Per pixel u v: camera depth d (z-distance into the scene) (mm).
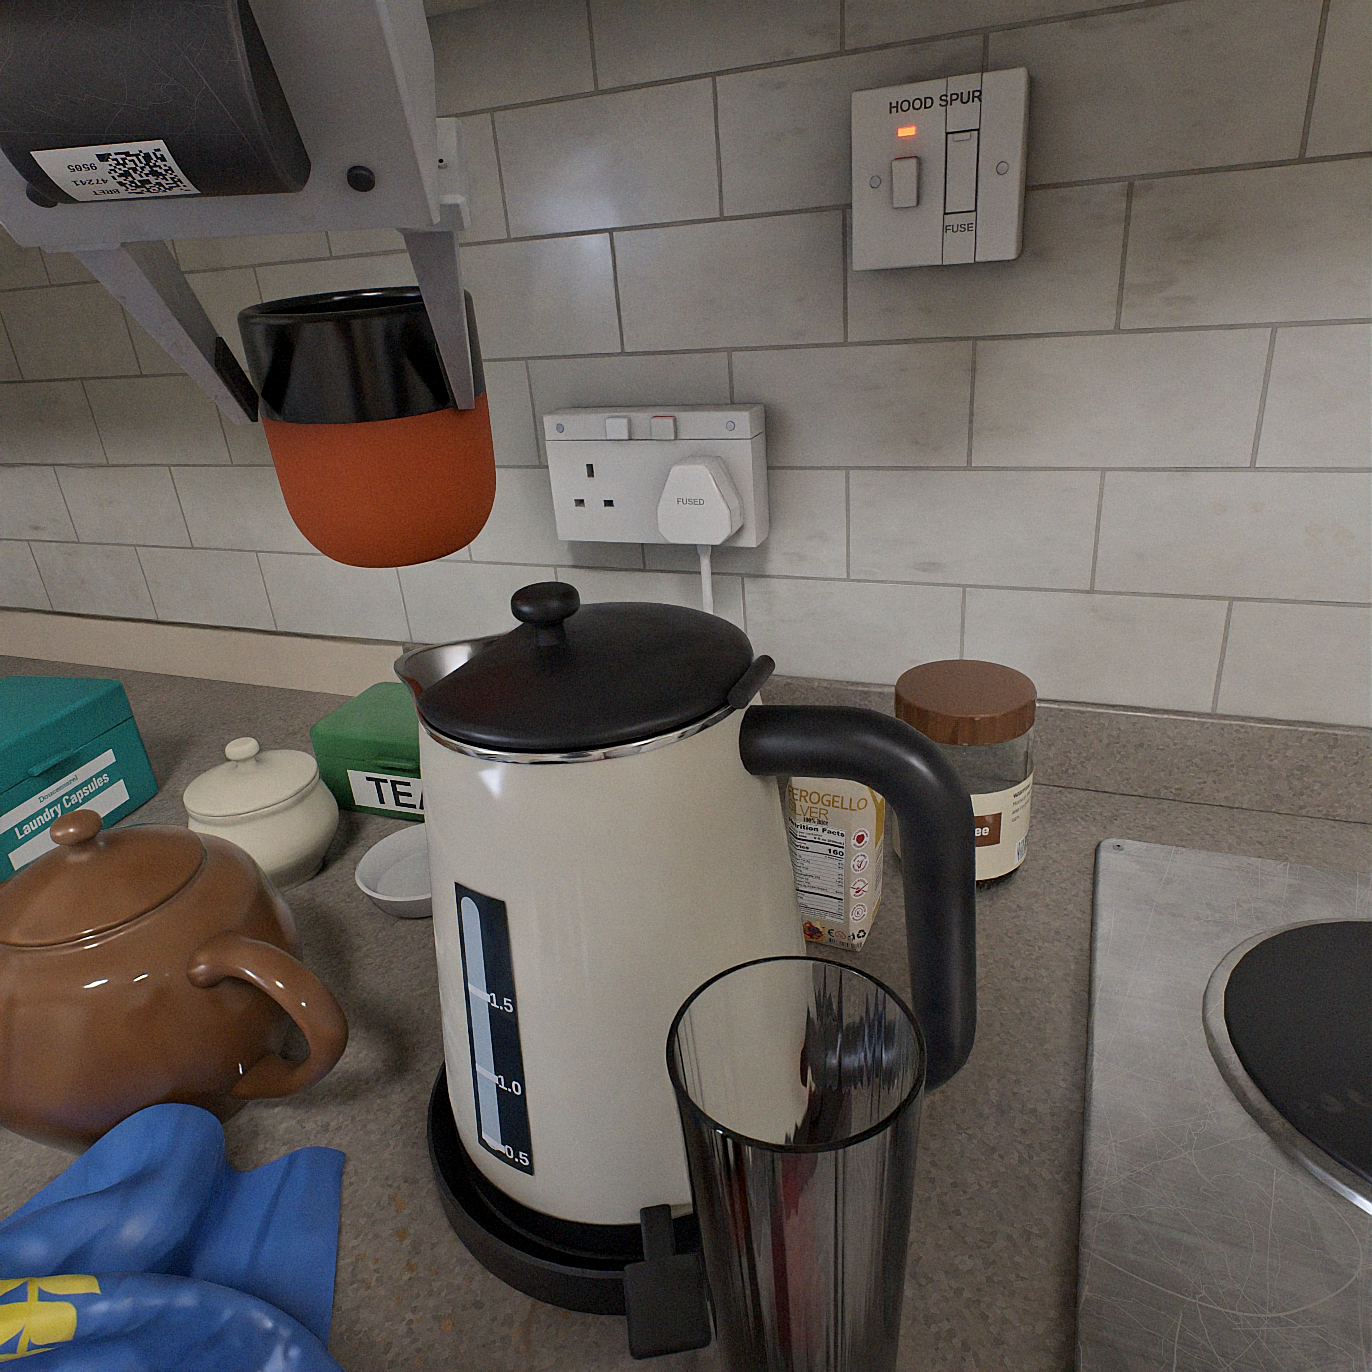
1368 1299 321
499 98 603
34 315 829
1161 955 477
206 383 310
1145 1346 313
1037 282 531
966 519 598
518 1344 338
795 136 548
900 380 579
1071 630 601
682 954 312
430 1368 333
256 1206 393
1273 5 449
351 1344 342
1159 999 451
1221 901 510
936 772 296
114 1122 384
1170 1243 344
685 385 632
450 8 584
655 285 613
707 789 304
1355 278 478
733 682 310
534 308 651
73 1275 289
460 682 317
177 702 896
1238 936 485
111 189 191
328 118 202
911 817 300
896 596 635
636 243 607
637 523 648
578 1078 321
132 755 706
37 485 917
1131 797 622
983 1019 459
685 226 591
